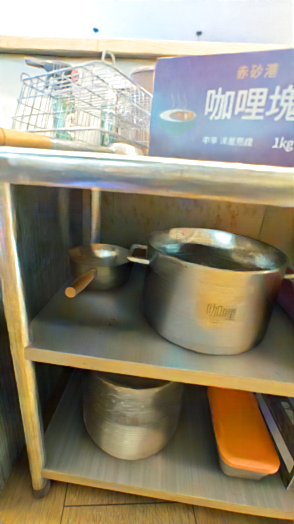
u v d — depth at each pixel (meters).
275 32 3.304
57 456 0.553
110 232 0.885
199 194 0.253
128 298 0.583
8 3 3.099
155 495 0.515
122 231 0.879
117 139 0.636
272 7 2.820
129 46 0.649
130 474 0.531
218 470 0.551
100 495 0.580
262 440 0.550
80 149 0.456
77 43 0.658
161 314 0.442
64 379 0.885
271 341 0.466
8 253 0.340
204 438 0.616
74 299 0.560
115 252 0.736
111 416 0.513
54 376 0.728
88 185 0.262
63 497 0.571
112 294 0.596
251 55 0.284
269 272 0.367
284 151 0.302
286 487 0.523
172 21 3.235
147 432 0.526
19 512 0.540
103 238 0.896
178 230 0.608
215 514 0.563
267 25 3.166
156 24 3.328
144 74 0.594
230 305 0.379
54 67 0.637
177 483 0.522
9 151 0.259
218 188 0.249
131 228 0.871
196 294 0.386
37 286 0.565
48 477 0.533
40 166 0.260
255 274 0.362
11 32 3.818
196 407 0.697
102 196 0.841
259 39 3.500
